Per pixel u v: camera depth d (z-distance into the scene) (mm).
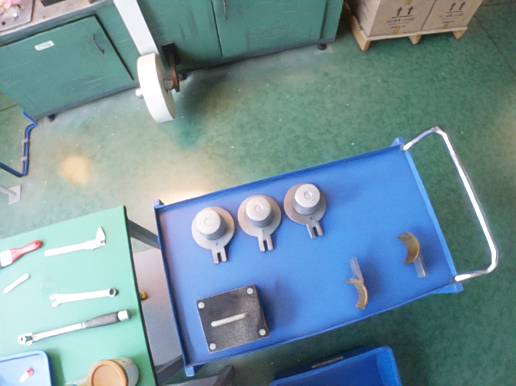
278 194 1014
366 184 1021
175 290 923
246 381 1517
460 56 2176
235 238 972
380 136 1948
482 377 1477
